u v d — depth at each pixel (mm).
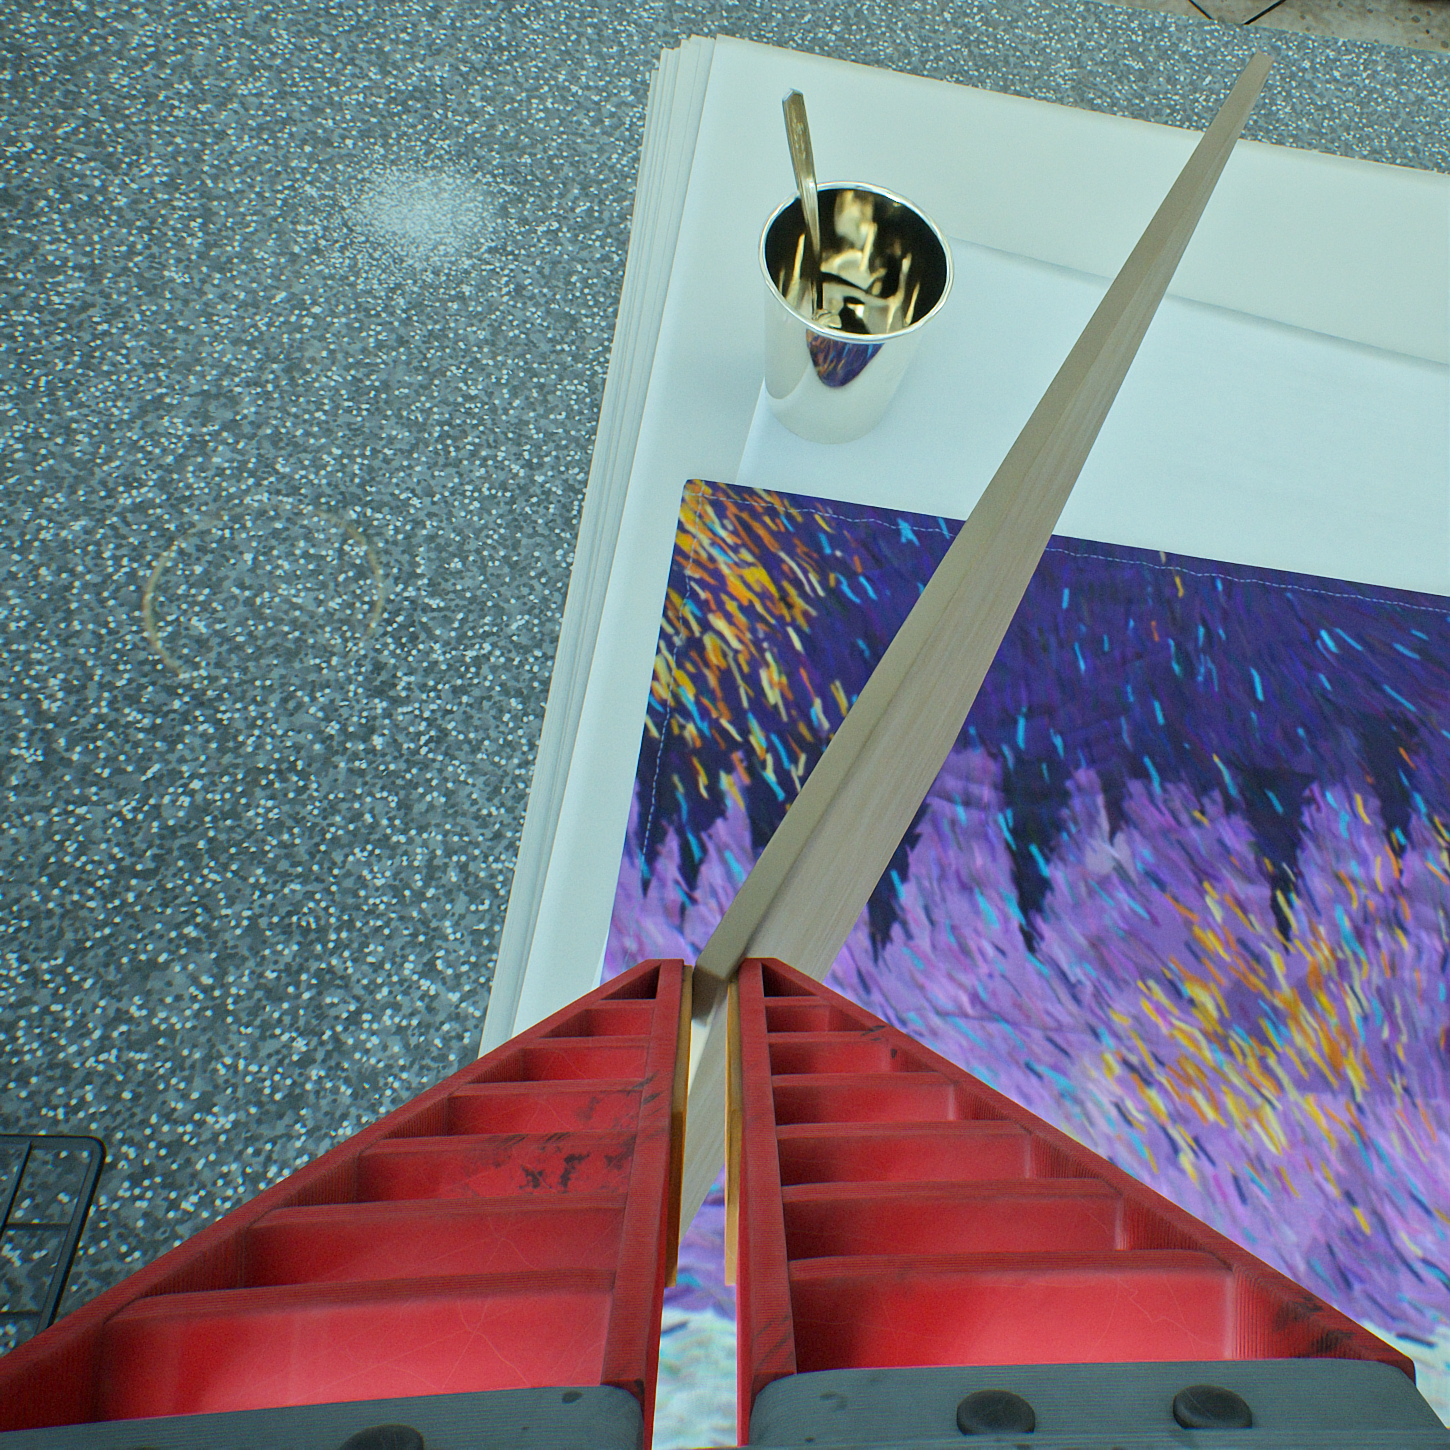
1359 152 798
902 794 364
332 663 583
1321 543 676
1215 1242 123
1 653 565
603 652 595
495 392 647
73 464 602
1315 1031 575
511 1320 113
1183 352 711
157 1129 506
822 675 605
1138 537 661
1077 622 636
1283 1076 566
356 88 705
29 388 613
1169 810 605
